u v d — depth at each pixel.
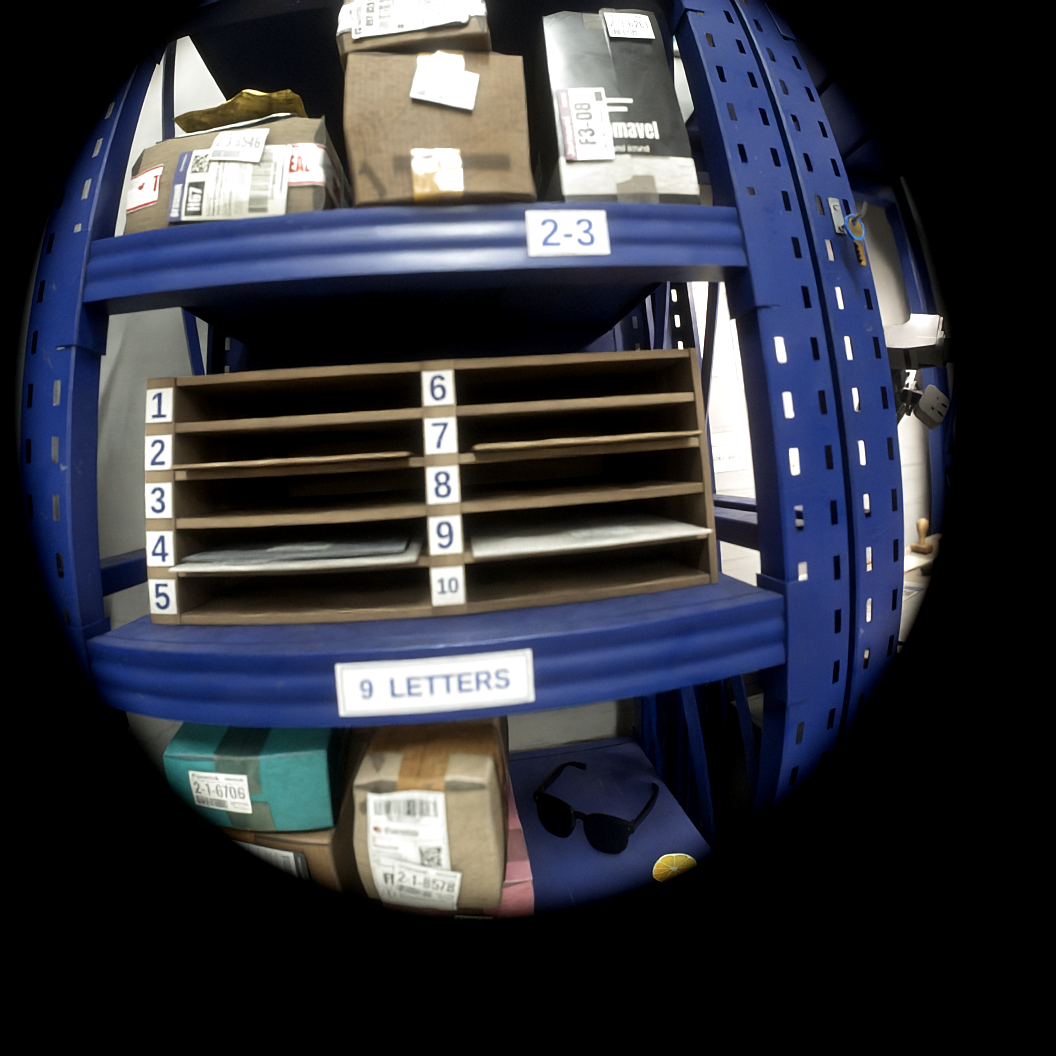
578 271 0.381
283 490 0.657
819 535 0.355
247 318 0.591
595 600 0.402
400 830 0.288
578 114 0.398
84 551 0.326
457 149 0.367
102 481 0.753
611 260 0.372
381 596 0.430
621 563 0.492
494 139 0.370
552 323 0.724
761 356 0.376
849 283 0.387
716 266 0.382
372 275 0.360
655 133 0.400
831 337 0.382
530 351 0.725
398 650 0.323
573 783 0.594
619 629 0.336
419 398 0.589
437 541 0.394
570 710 0.767
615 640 0.335
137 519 0.751
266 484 0.597
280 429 0.425
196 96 0.860
